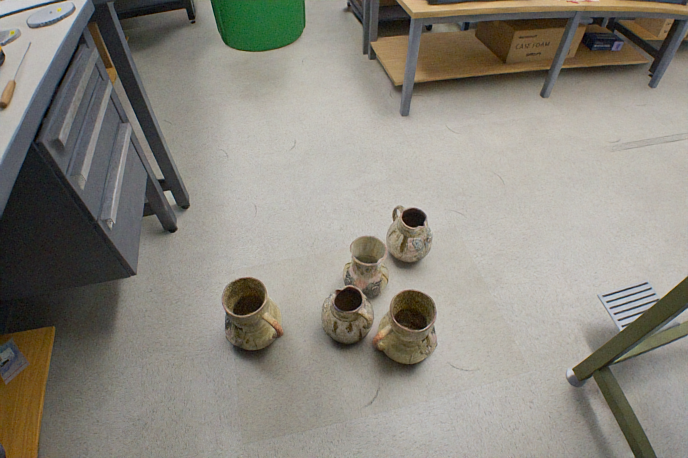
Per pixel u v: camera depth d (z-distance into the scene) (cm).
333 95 217.1
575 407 113.5
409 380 120.4
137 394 117.6
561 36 210.3
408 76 186.2
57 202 80.3
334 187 172.6
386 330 109.0
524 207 164.4
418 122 201.2
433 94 217.2
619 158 184.4
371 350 126.5
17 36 77.9
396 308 116.4
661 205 164.9
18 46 75.1
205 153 187.7
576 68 238.5
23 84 64.5
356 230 157.4
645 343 110.1
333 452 107.8
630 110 210.7
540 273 143.9
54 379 119.6
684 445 103.3
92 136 86.2
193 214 163.5
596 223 158.6
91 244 92.5
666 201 166.5
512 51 211.0
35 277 96.6
